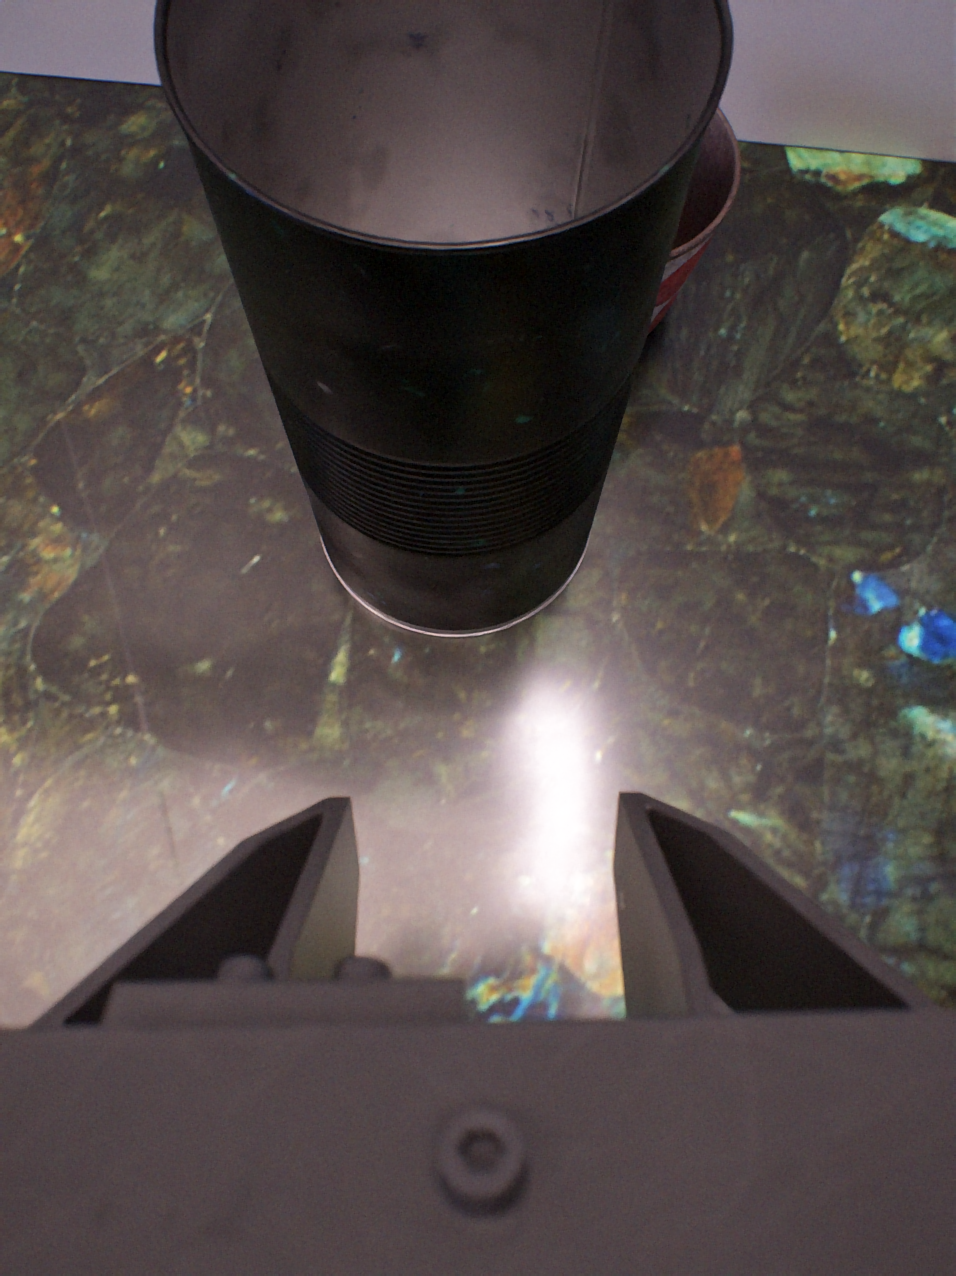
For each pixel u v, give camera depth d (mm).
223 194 170
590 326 191
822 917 103
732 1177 50
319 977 101
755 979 115
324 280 171
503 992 309
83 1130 53
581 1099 54
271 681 339
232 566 352
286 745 332
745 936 114
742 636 348
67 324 382
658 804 122
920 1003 95
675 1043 57
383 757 331
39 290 387
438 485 236
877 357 387
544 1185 50
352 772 330
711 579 355
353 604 348
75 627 343
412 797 327
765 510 364
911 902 321
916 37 366
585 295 180
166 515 358
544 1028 57
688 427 375
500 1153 50
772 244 403
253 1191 50
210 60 195
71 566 350
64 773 327
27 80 421
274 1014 62
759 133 414
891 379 384
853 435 375
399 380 195
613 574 355
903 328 391
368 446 225
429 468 228
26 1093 54
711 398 379
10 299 385
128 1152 52
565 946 314
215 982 64
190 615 346
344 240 157
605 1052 56
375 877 319
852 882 322
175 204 402
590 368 208
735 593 353
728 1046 56
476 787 329
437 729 335
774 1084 54
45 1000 305
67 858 318
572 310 182
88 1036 57
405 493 243
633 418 375
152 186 404
